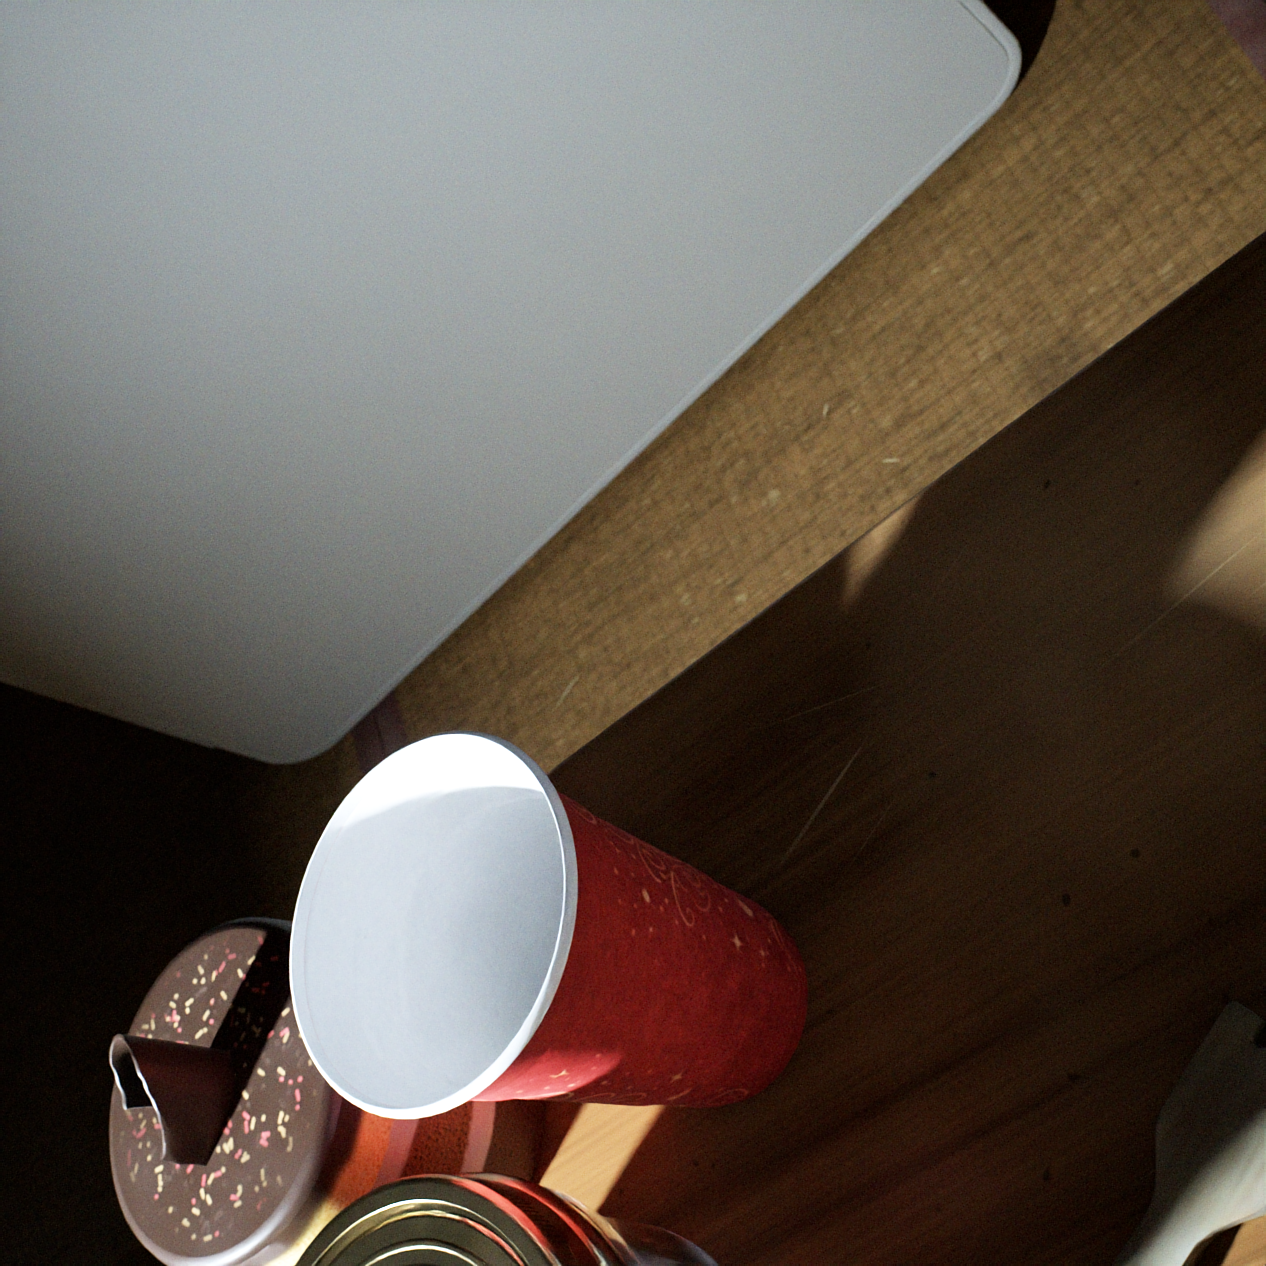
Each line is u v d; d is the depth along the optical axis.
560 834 0.394
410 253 1.317
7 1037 1.846
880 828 0.478
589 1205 0.499
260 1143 0.471
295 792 1.699
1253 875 0.417
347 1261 0.436
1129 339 0.477
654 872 0.432
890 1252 0.443
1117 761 0.445
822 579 0.513
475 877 0.462
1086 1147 0.422
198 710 1.568
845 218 1.443
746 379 1.516
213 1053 0.482
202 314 1.290
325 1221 0.466
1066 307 1.351
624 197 1.351
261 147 1.215
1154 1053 0.419
